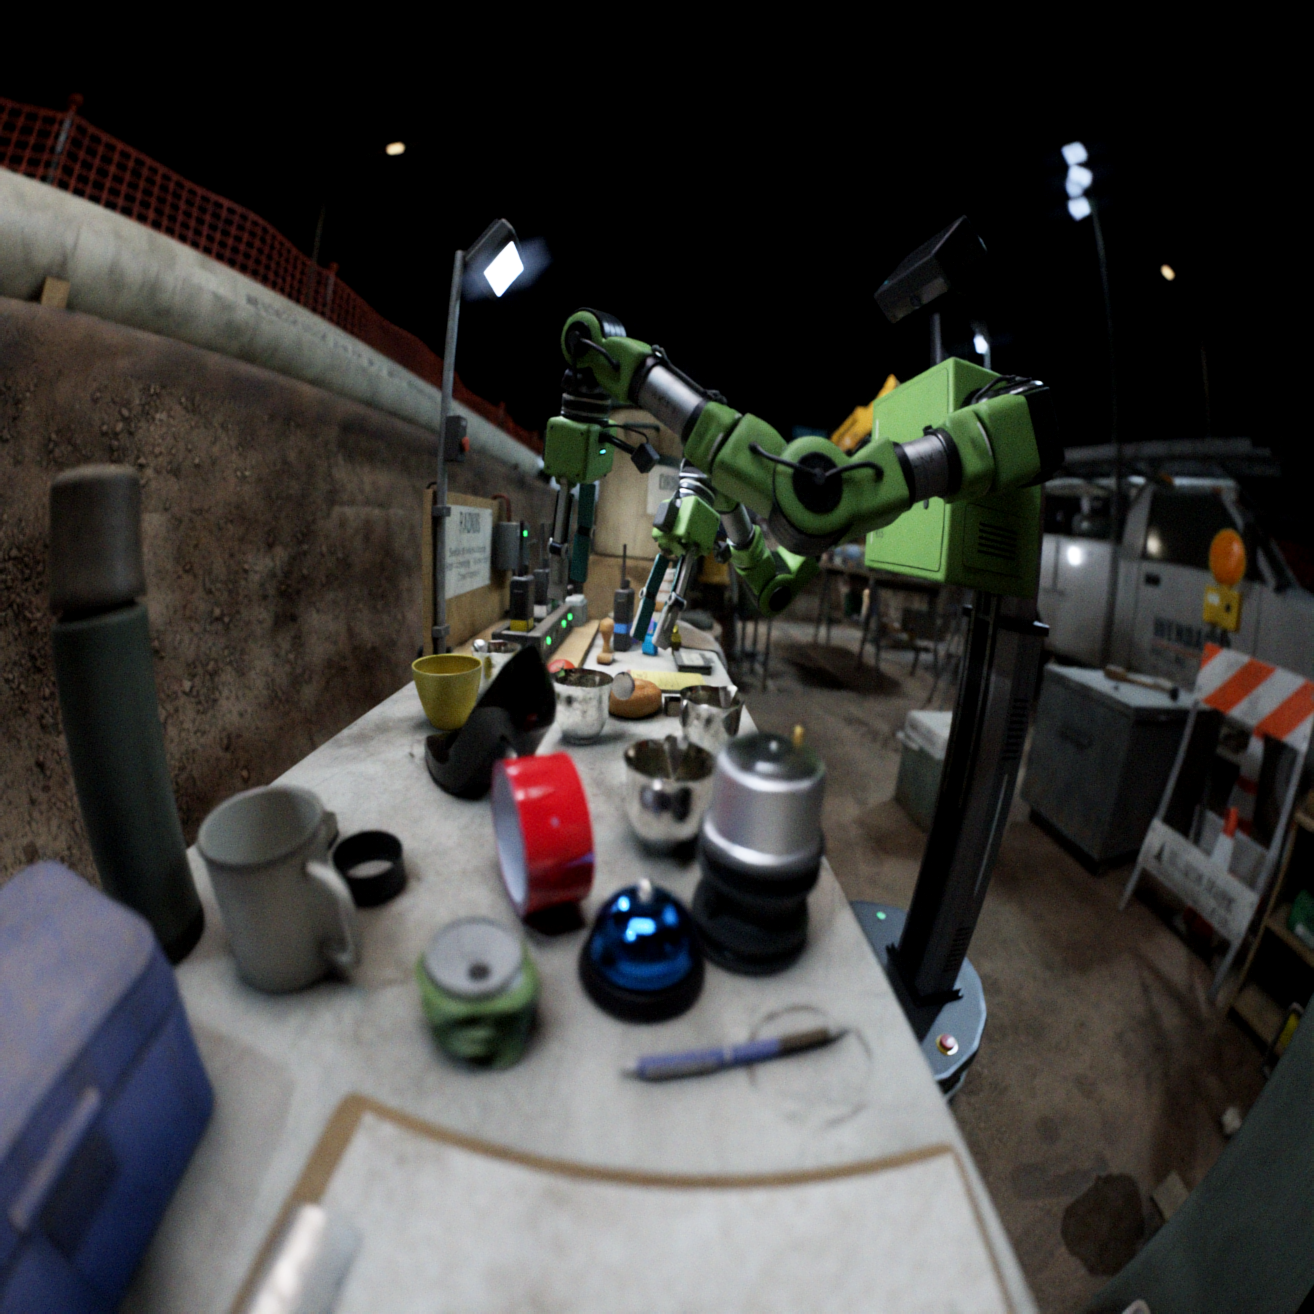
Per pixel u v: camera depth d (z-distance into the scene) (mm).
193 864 276
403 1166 145
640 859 405
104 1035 73
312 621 1248
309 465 1166
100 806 152
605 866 392
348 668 1381
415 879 342
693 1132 187
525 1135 178
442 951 229
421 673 580
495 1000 211
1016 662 657
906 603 7447
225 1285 60
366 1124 157
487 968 224
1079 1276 270
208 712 762
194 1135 105
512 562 1170
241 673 902
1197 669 1953
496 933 249
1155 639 2418
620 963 254
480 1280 109
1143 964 906
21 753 286
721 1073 219
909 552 677
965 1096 771
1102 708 1433
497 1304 101
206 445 746
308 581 1218
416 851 375
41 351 260
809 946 310
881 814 2072
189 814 632
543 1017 247
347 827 385
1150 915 1092
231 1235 81
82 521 133
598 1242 132
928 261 546
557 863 296
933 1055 661
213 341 933
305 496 1162
